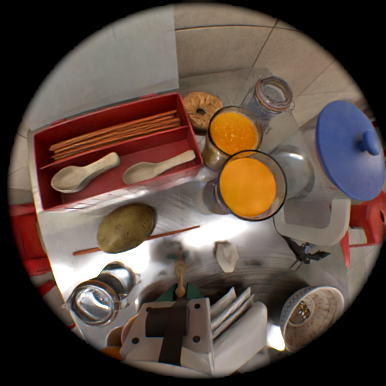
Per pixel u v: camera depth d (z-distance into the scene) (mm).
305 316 307
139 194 311
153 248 301
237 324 232
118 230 229
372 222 718
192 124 321
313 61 412
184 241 309
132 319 231
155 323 123
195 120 317
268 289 316
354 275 1154
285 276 324
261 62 383
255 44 319
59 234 283
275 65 406
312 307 314
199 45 291
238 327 227
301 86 550
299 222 343
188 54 306
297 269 320
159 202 313
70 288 272
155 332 119
